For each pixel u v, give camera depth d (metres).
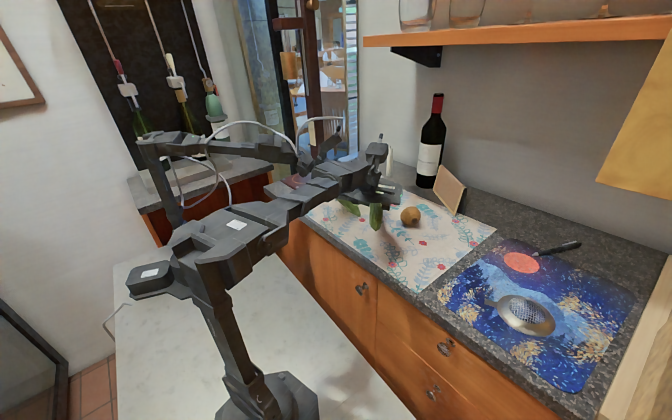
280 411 0.460
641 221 0.648
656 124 0.149
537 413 0.473
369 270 0.682
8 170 0.999
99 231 1.245
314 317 0.733
